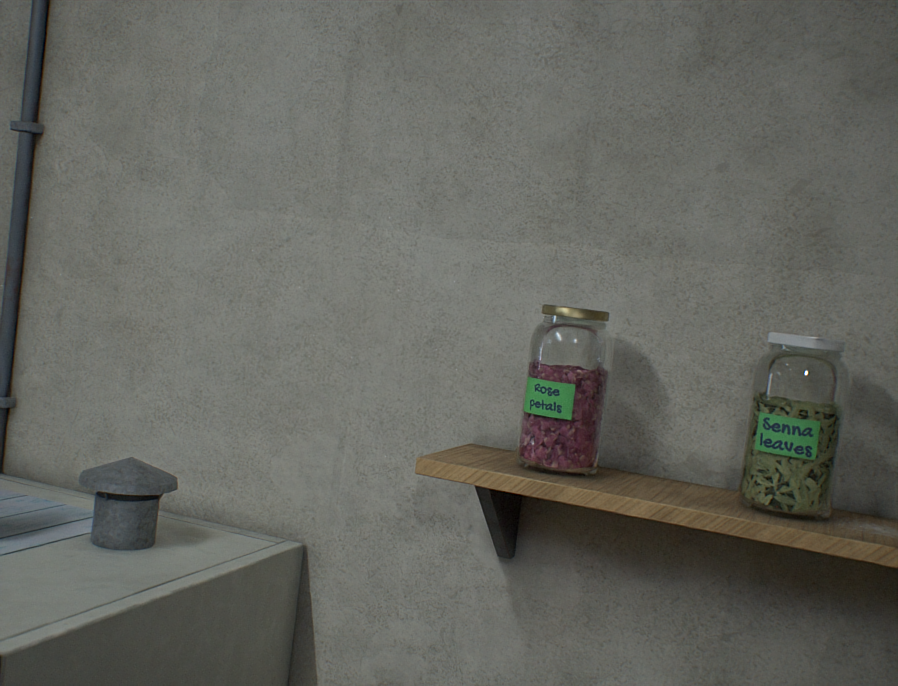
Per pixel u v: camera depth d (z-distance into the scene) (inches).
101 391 70.89
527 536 59.86
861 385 53.33
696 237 56.35
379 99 63.24
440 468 53.20
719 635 55.94
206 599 55.43
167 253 68.90
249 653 60.33
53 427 72.39
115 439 70.46
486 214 60.74
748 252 55.36
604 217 58.19
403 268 62.67
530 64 59.75
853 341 53.47
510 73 60.19
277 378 65.86
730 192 55.69
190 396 68.26
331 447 64.47
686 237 56.54
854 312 53.45
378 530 63.31
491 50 60.61
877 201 53.04
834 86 53.78
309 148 65.00
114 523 58.51
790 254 54.58
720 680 55.92
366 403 63.59
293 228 65.43
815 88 54.12
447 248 61.63
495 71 60.52
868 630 53.23
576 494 50.60
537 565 59.64
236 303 66.96
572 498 50.67
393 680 62.96
